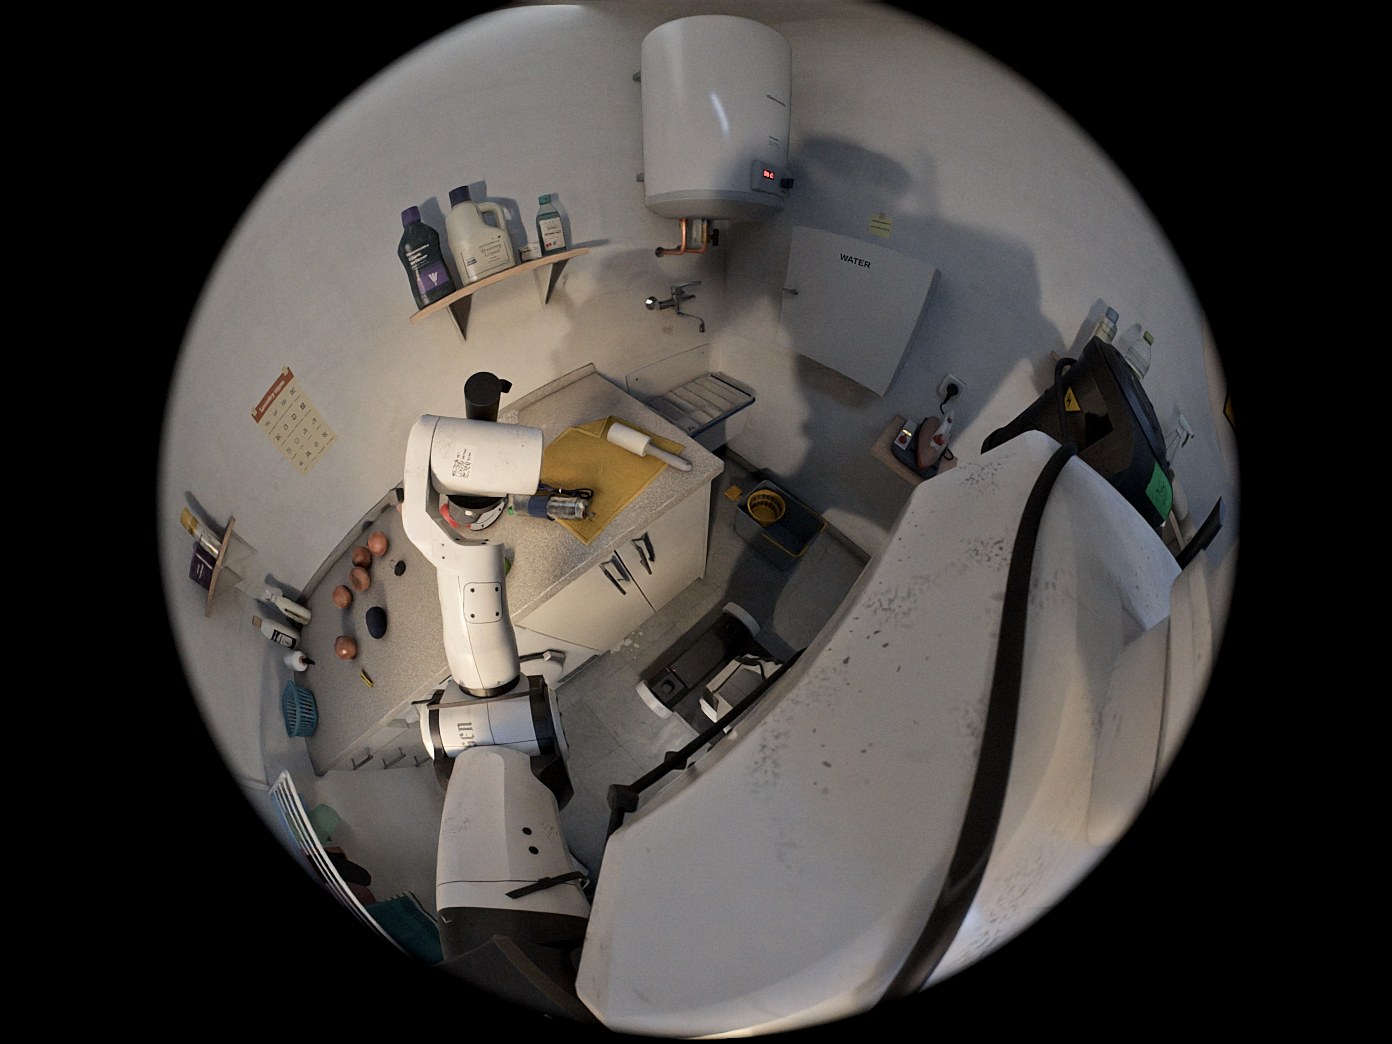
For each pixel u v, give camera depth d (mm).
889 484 1070
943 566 56
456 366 577
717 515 1642
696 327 1152
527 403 835
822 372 1020
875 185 357
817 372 1039
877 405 915
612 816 59
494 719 143
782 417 1354
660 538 755
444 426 157
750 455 1749
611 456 684
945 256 386
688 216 503
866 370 735
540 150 253
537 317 670
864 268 517
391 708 266
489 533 550
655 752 913
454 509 296
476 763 101
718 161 324
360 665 295
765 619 1288
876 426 972
